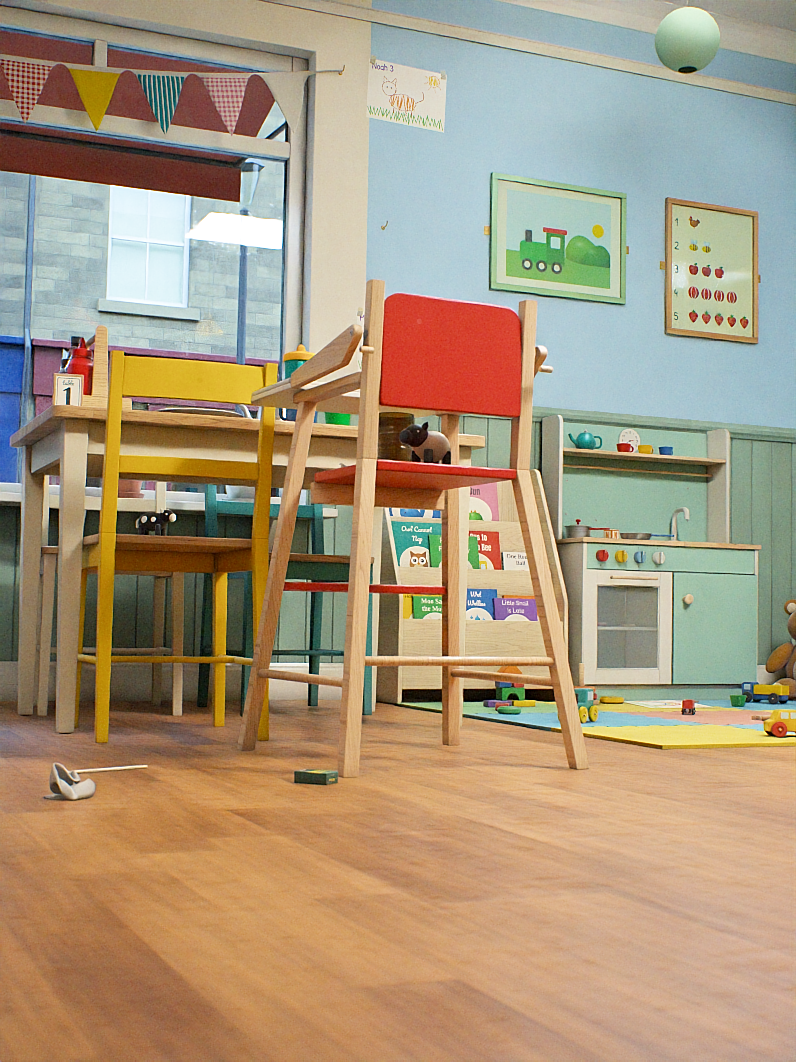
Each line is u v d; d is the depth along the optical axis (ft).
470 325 8.987
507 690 14.420
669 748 10.326
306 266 15.993
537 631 15.680
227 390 10.374
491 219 16.717
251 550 10.732
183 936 4.056
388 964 3.777
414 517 15.776
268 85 15.731
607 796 7.491
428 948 3.969
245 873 5.067
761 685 15.932
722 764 9.291
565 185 17.120
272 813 6.615
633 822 6.537
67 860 5.253
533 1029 3.198
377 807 6.895
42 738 10.238
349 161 16.095
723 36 18.170
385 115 16.296
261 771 8.379
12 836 5.781
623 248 17.400
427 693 16.104
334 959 3.821
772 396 18.258
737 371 18.061
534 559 9.043
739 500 17.976
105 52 15.290
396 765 8.866
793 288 18.476
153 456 10.245
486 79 16.840
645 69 17.673
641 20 17.697
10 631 14.382
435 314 8.880
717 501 17.462
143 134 15.413
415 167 16.417
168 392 10.213
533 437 16.854
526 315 9.140
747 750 10.347
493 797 7.365
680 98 17.923
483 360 9.017
